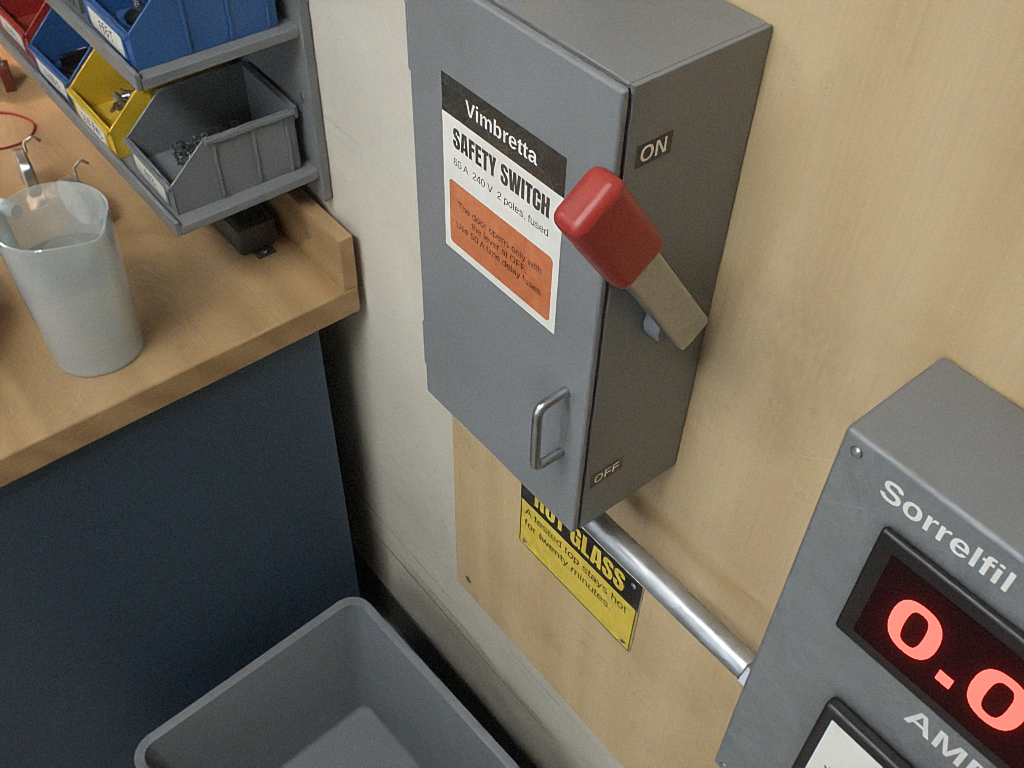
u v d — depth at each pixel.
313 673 1.742
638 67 0.581
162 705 1.664
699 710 1.114
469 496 1.361
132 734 1.658
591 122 0.597
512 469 0.906
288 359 1.373
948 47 0.537
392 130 1.104
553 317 0.731
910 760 0.686
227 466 1.421
